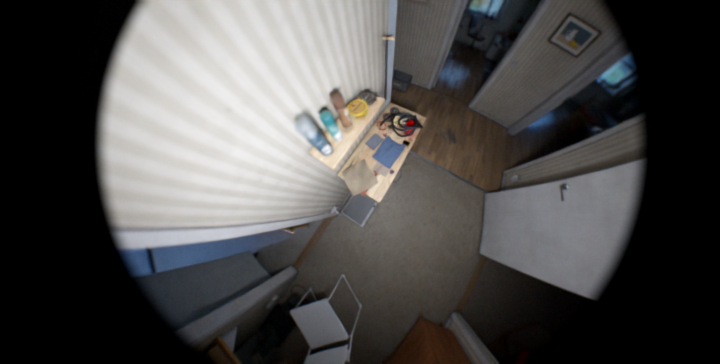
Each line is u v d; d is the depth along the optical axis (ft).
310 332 2.102
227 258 2.980
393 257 4.167
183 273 1.535
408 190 5.239
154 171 0.392
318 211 3.230
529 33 2.685
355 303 3.441
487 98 5.742
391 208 4.981
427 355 1.551
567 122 5.995
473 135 6.104
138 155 0.302
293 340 2.619
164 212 0.461
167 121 0.412
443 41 4.872
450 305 3.115
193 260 3.729
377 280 3.818
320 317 2.344
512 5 5.813
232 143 0.855
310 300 3.475
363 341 2.710
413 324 2.934
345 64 1.615
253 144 1.040
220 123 0.716
